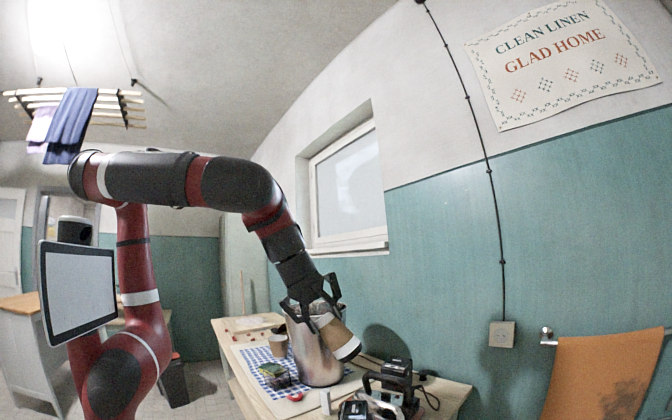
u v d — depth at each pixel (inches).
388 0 37.80
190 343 83.40
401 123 38.24
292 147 74.13
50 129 21.86
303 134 68.29
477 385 23.49
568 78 15.84
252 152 113.60
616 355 8.55
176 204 11.49
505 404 19.35
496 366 22.13
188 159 11.21
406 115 37.34
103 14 18.79
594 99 13.72
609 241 13.44
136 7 23.09
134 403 7.75
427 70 33.45
